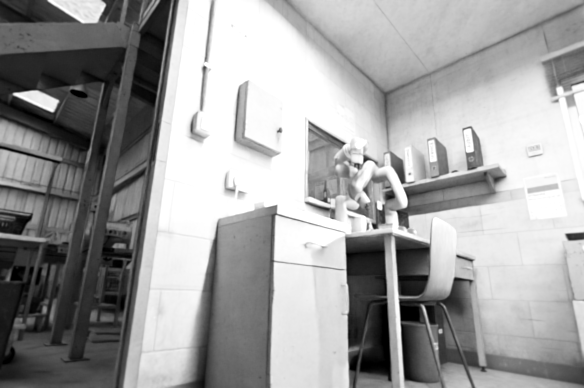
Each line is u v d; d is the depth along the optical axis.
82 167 12.332
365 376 1.992
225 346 1.367
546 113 2.373
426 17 2.499
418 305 1.513
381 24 2.578
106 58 3.045
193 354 1.414
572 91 2.252
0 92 2.731
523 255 2.299
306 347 1.306
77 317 2.234
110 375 1.835
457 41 2.724
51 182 4.384
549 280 2.168
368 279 2.586
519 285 2.280
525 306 2.232
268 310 1.220
